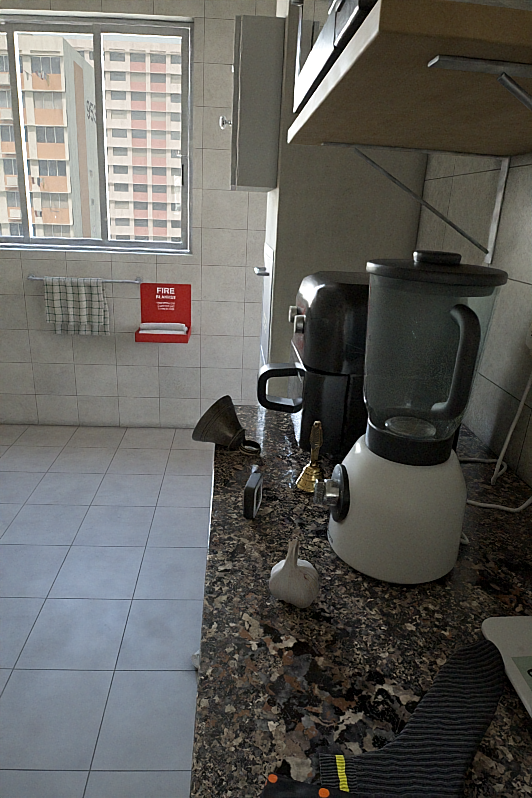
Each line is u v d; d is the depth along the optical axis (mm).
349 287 800
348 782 377
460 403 473
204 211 2716
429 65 410
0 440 2867
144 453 2809
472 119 628
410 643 516
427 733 418
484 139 768
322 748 407
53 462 2657
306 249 1406
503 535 706
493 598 584
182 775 1198
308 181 1344
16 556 1931
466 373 462
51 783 1158
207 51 2448
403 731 420
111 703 1371
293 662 488
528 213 871
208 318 2924
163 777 1190
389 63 424
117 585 1816
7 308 2838
